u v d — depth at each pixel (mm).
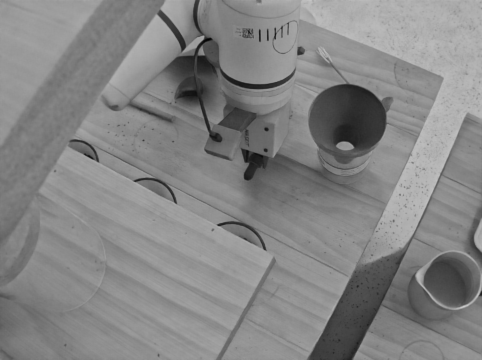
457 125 1768
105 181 446
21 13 104
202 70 911
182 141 873
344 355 1590
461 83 1815
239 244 411
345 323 1621
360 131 731
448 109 1791
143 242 424
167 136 880
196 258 413
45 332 412
